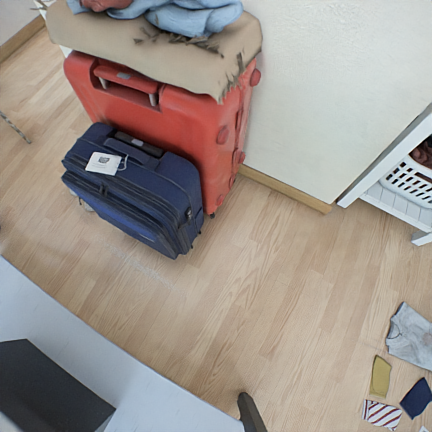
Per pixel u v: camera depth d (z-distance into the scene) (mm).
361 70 585
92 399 737
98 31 503
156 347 1048
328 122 786
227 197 1287
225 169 895
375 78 582
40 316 870
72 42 547
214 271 1162
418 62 500
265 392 978
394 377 979
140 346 1049
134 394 783
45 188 1320
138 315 1095
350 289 1121
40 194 1308
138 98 636
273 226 1233
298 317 1084
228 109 614
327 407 949
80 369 809
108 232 1230
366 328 1057
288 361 1020
